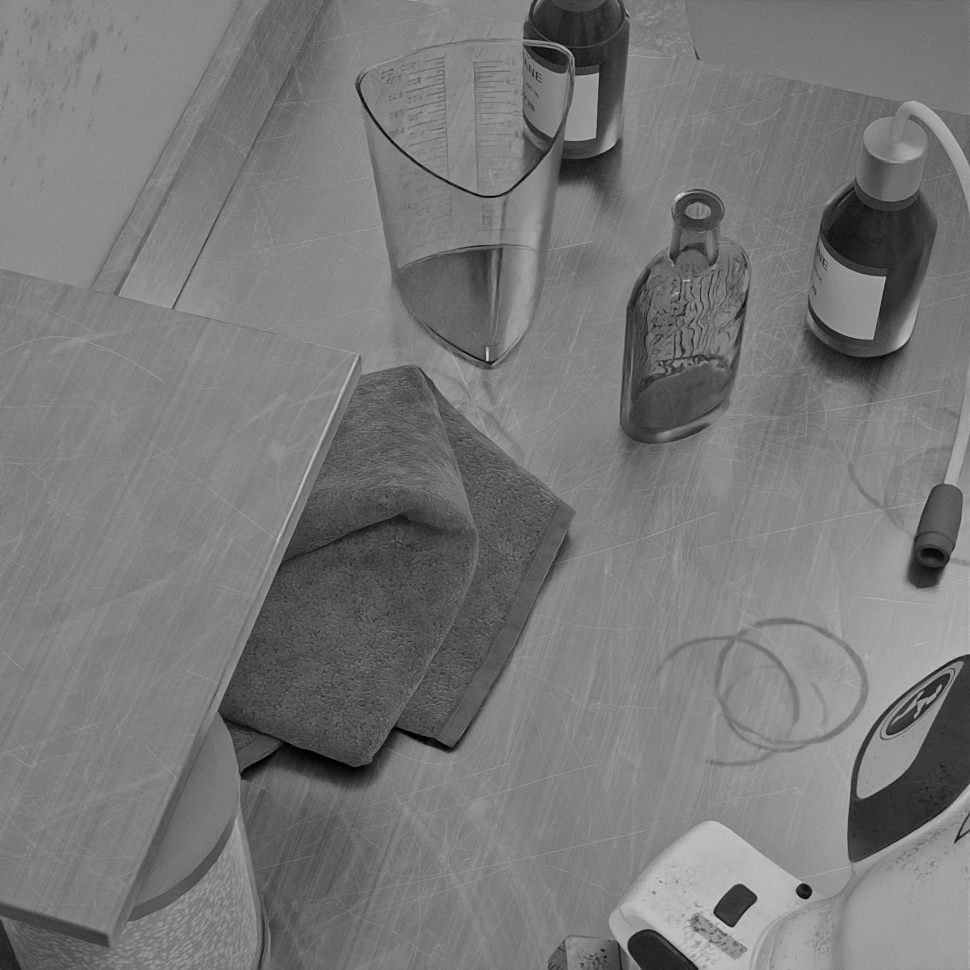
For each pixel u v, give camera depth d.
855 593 1.244
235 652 0.978
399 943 1.136
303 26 1.484
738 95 1.457
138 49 1.269
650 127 1.443
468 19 1.503
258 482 1.024
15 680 0.970
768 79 1.464
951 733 0.827
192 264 1.386
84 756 0.948
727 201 1.406
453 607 1.209
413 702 1.205
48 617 0.987
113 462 1.033
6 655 0.977
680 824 1.169
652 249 1.386
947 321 1.348
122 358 1.067
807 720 1.201
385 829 1.172
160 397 1.053
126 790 0.939
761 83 1.462
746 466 1.294
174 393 1.054
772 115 1.446
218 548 1.005
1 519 1.017
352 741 1.177
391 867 1.160
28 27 1.123
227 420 1.044
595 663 1.224
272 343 1.069
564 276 1.376
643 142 1.436
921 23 1.970
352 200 1.416
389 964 1.130
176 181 1.323
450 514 1.200
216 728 0.976
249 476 1.026
